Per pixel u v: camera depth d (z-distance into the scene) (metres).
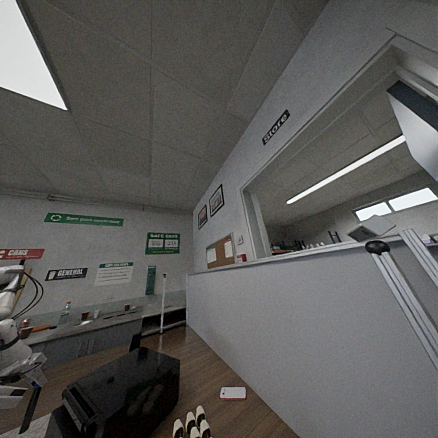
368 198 3.039
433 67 0.420
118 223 2.158
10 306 0.563
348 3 0.646
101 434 0.383
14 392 0.420
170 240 2.456
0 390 0.408
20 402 0.691
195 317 1.333
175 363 0.622
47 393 0.731
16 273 0.651
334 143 1.639
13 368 0.502
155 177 1.849
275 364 0.520
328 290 0.396
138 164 1.605
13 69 0.820
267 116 1.083
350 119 1.375
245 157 1.309
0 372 0.495
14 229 1.601
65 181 1.728
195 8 0.709
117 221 2.163
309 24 0.797
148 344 1.158
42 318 1.441
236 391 0.592
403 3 0.488
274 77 1.003
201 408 0.518
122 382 0.538
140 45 0.800
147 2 0.679
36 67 0.823
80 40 0.761
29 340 1.023
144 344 1.167
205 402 0.572
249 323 0.667
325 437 0.367
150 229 2.366
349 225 3.288
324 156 1.825
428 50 0.430
